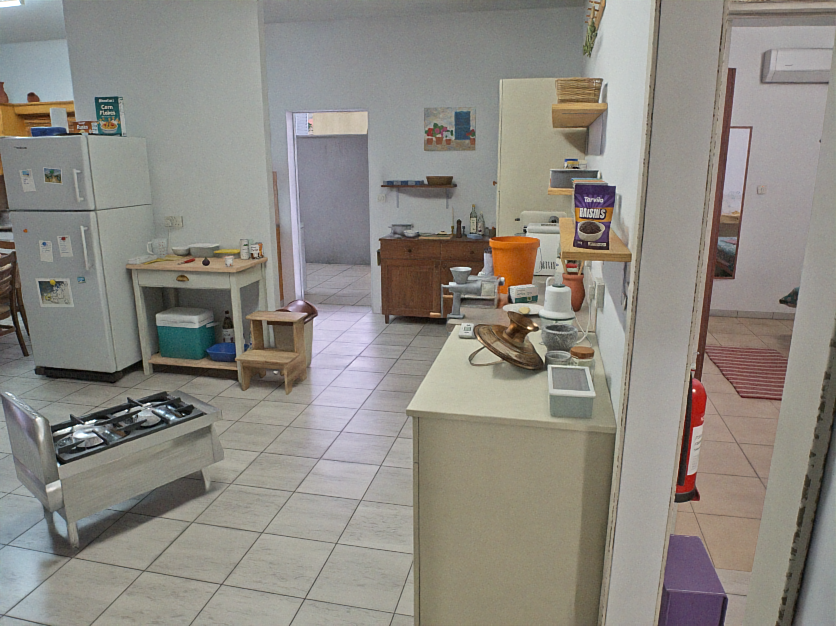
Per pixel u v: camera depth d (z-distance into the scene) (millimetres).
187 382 4384
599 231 1498
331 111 6082
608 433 1597
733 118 5692
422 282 5710
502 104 3999
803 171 5670
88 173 3962
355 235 9108
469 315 2695
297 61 5881
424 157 5848
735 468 3128
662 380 1387
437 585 1833
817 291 417
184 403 2905
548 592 1756
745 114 5660
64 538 2554
